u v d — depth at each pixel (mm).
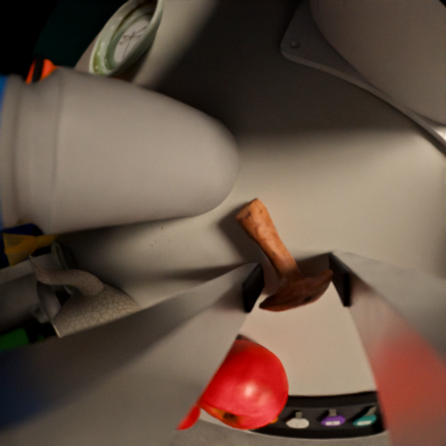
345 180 70
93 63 100
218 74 82
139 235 135
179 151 50
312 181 77
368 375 77
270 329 104
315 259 84
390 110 50
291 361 102
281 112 75
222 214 101
